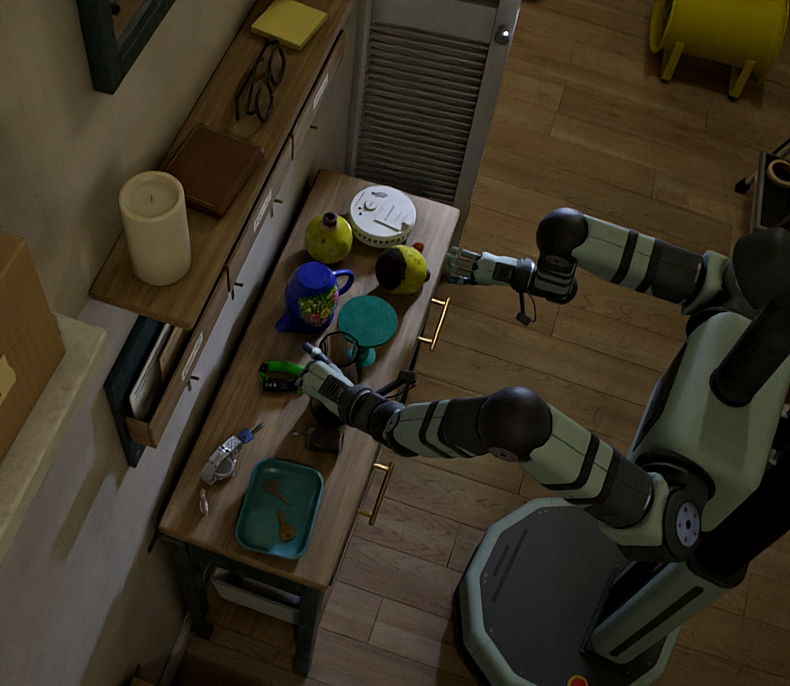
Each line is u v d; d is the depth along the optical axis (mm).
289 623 2192
